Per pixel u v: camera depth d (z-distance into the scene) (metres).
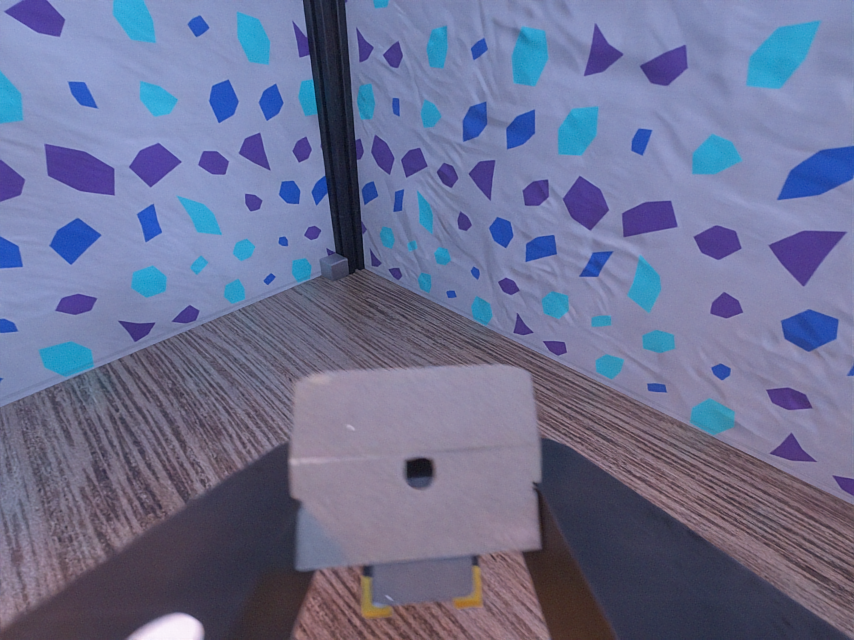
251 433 0.353
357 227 0.605
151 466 0.317
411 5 0.379
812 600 0.266
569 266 0.403
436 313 0.556
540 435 0.375
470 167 0.425
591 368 0.449
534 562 0.075
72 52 0.299
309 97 0.479
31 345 0.358
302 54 0.449
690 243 0.319
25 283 0.335
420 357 0.466
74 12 0.291
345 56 0.457
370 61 0.445
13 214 0.311
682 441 0.381
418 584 0.068
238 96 0.411
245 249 0.498
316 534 0.067
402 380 0.074
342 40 0.445
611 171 0.332
